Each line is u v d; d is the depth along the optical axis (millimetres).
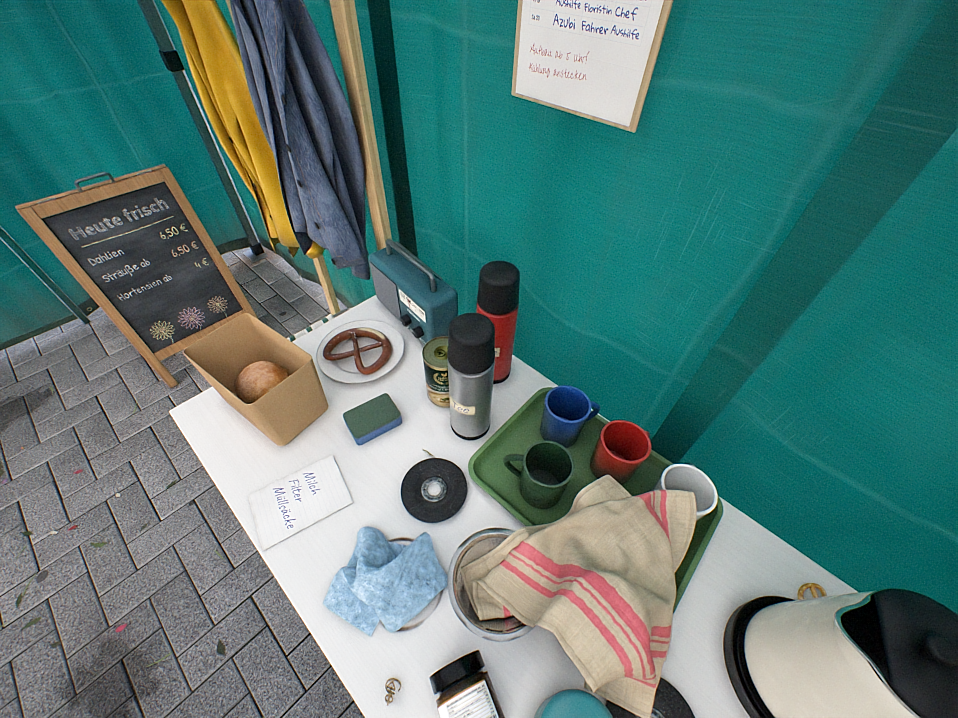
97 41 1591
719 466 901
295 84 824
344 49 789
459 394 664
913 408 571
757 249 611
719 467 902
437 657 549
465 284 1213
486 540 596
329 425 787
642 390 928
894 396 581
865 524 719
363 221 1102
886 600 405
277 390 667
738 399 798
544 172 817
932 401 551
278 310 2134
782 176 542
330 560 627
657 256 729
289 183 974
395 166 1084
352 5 737
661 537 552
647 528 551
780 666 471
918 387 555
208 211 2187
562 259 859
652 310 801
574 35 559
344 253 1058
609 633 436
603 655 424
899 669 368
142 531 1386
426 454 748
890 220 505
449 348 609
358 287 1793
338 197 999
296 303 2168
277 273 2336
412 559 582
